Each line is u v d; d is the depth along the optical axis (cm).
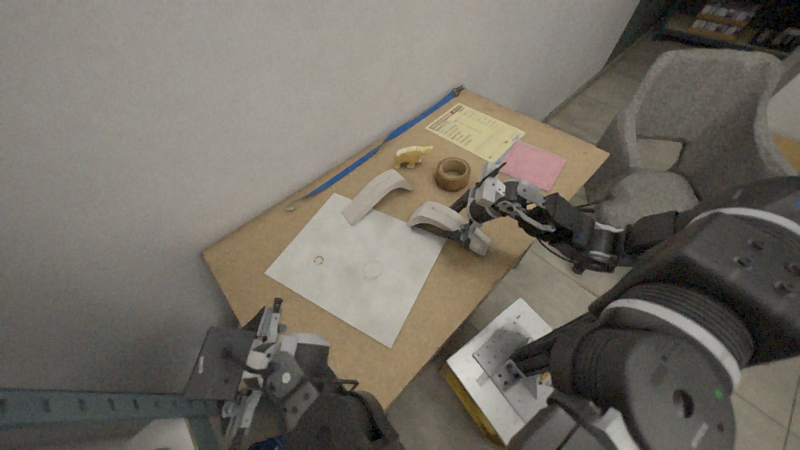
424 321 59.1
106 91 44.1
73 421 31.1
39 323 56.7
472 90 121.5
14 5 34.4
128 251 60.5
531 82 162.5
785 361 123.0
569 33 159.5
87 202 50.6
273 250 71.7
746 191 34.1
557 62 172.8
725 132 115.6
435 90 103.1
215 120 57.4
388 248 70.0
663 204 118.9
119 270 61.5
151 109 49.3
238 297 64.6
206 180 63.3
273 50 57.4
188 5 44.9
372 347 56.6
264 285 66.0
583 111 237.4
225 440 116.8
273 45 56.8
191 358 95.2
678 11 311.4
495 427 78.0
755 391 117.2
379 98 85.8
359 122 85.8
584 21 164.7
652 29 316.3
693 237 26.6
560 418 22.2
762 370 121.5
